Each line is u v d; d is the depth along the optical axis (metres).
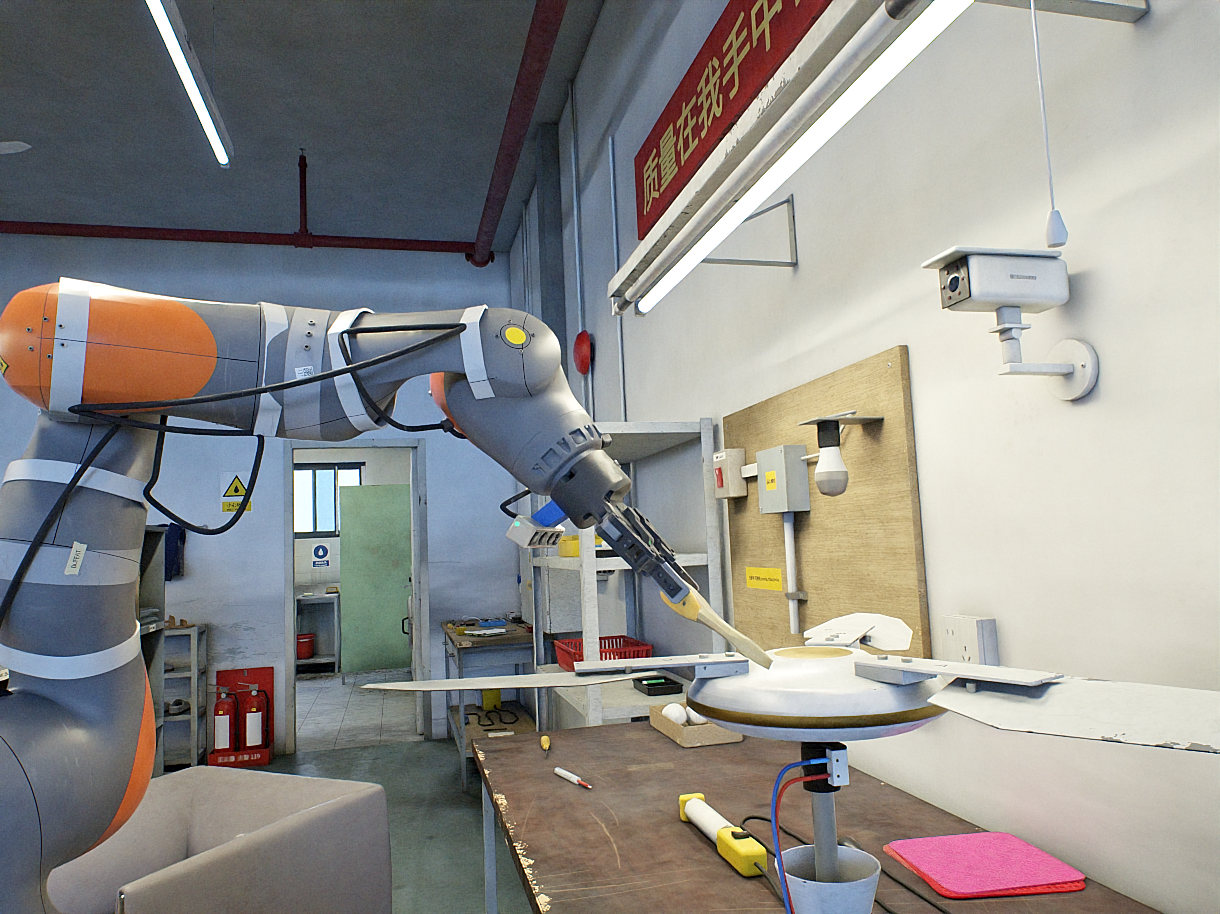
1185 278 0.951
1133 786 1.032
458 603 5.990
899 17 0.849
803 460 1.789
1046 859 1.124
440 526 6.015
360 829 2.018
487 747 1.923
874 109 1.552
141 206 5.232
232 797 2.201
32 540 0.757
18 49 3.594
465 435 0.903
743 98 2.061
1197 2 0.931
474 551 6.056
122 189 4.982
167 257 5.746
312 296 5.959
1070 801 1.129
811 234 1.793
